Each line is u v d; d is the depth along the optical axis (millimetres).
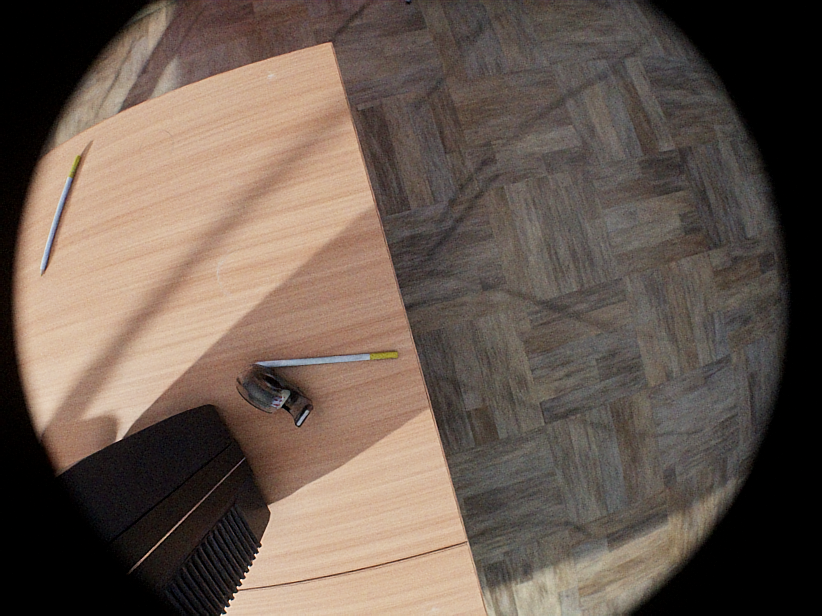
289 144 458
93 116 1229
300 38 1262
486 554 1210
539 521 1219
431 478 447
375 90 1261
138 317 444
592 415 1239
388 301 454
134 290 446
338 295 453
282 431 445
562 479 1227
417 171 1254
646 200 1275
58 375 437
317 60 464
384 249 457
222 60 1251
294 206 455
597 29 1299
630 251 1265
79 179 449
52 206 446
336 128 461
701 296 1268
